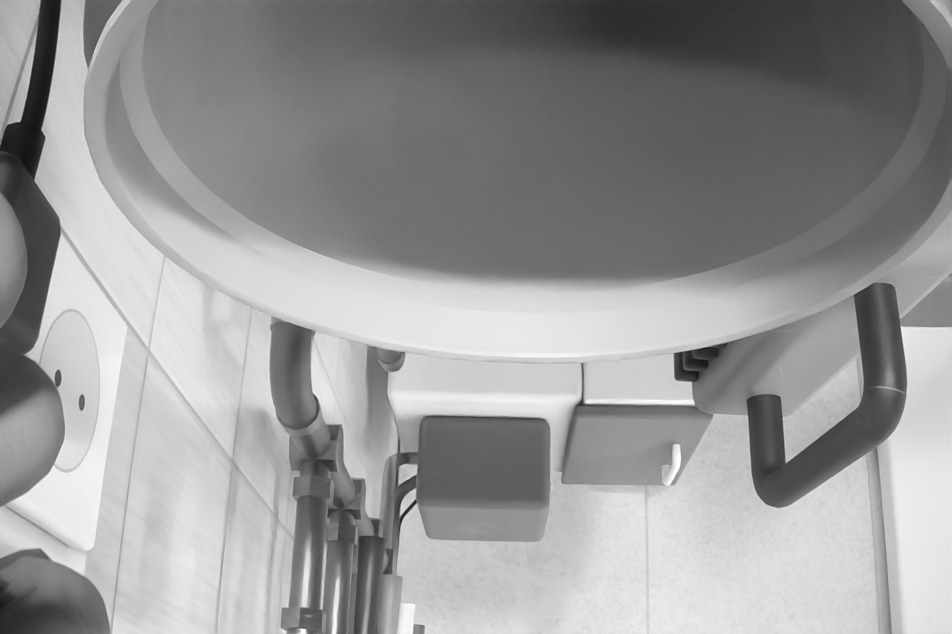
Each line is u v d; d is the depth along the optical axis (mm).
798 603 1750
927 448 1784
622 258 281
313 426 682
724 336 262
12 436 83
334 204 272
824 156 246
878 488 1830
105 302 345
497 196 293
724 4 290
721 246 267
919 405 1819
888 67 217
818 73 251
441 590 1770
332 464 741
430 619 1748
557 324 281
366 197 279
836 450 333
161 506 569
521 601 1761
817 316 345
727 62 283
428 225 285
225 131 246
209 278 241
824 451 340
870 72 227
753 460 404
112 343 352
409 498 1839
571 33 313
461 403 1422
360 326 270
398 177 286
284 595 902
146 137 214
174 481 594
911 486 1755
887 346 312
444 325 279
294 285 261
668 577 1775
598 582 1773
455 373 1422
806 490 366
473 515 1448
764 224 259
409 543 1805
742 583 1768
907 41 201
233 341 728
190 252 234
